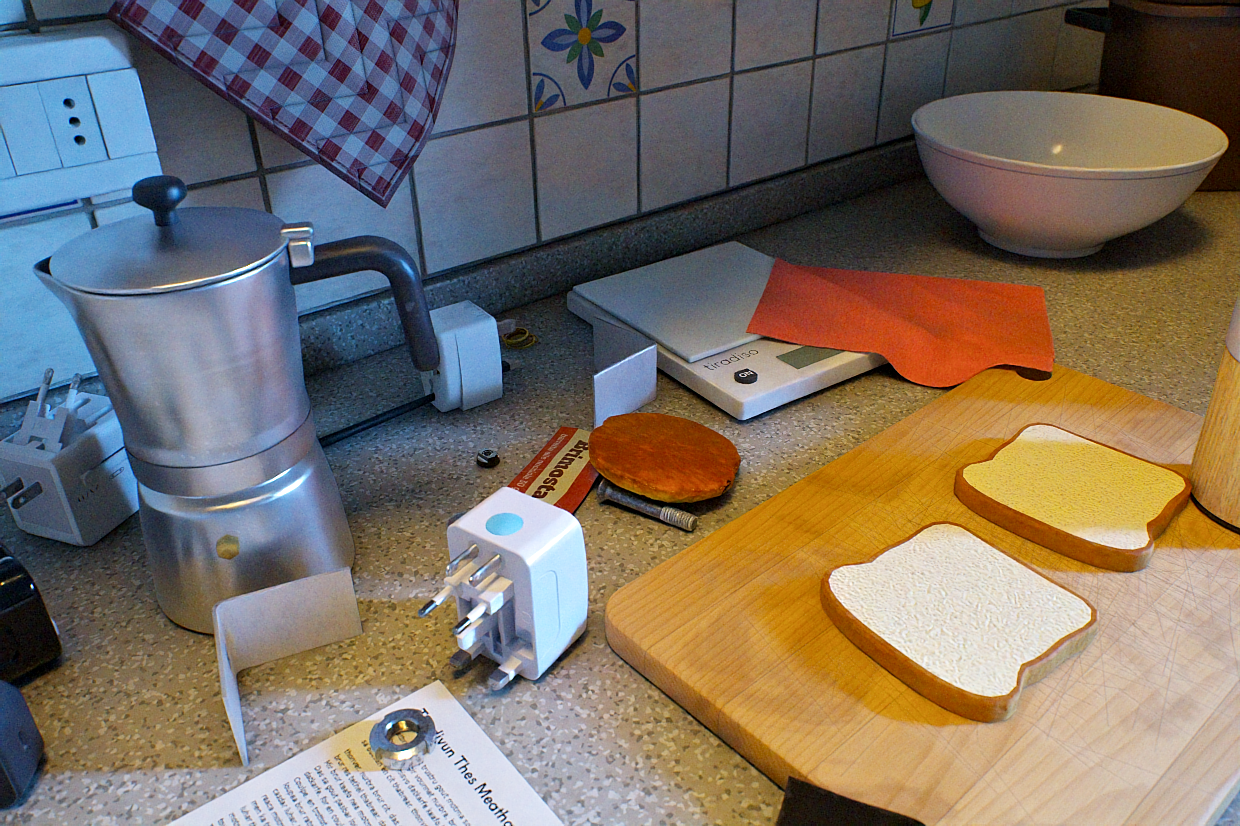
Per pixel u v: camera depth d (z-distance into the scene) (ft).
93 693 1.459
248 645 1.479
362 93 1.891
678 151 2.751
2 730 1.244
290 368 1.463
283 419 1.473
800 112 2.994
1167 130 2.912
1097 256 2.816
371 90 1.900
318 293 2.244
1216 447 1.630
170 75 1.878
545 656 1.445
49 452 1.671
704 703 1.360
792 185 3.060
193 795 1.302
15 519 1.767
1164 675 1.374
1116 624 1.461
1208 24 2.966
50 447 1.690
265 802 1.286
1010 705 1.295
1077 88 3.988
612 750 1.353
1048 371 2.096
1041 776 1.234
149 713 1.424
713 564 1.594
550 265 2.593
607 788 1.300
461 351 2.060
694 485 1.771
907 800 1.207
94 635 1.563
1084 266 2.756
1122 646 1.423
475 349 2.078
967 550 1.552
